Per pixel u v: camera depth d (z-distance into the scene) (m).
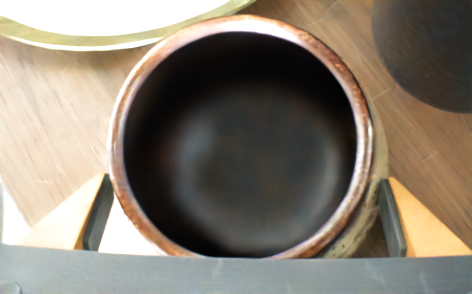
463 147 0.228
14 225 1.175
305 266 0.120
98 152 0.250
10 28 0.261
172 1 0.261
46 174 0.251
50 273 0.118
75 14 0.267
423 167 0.229
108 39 0.255
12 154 0.256
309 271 0.118
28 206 0.248
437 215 0.223
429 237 0.153
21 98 0.262
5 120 0.261
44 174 0.251
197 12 0.257
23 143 0.256
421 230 0.157
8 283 0.112
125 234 0.239
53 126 0.257
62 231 0.159
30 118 0.259
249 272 0.119
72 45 0.250
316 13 0.253
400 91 0.239
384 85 0.240
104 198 0.178
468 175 0.225
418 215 0.163
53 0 0.270
